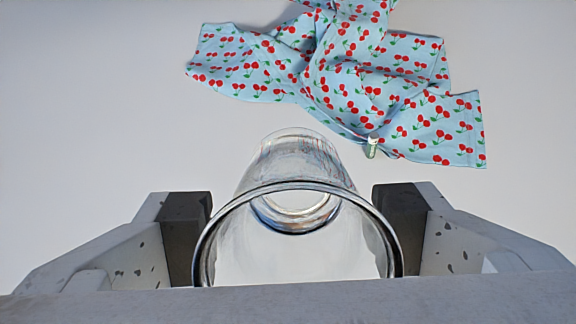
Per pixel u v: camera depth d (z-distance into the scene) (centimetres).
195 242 8.6
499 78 46.2
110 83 50.6
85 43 54.1
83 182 44.5
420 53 47.8
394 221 8.6
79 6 57.6
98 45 53.7
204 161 44.4
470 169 41.4
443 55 48.0
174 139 46.0
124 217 42.2
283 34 48.8
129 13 56.0
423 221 8.6
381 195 9.5
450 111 44.2
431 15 51.3
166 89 49.4
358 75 43.0
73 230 42.0
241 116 46.7
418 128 43.4
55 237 41.8
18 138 47.9
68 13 57.1
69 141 47.1
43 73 52.3
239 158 44.2
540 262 6.6
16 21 57.3
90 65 52.2
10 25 57.0
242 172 43.4
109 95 49.7
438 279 5.2
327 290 5.1
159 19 55.0
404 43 48.4
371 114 44.5
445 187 40.8
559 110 43.7
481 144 42.3
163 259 8.6
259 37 48.1
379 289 5.0
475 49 48.3
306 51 50.0
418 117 43.5
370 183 41.6
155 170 44.4
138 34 54.0
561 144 41.8
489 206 39.5
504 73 46.4
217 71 48.6
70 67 52.4
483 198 39.9
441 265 8.5
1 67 53.4
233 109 47.2
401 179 41.6
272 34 49.6
